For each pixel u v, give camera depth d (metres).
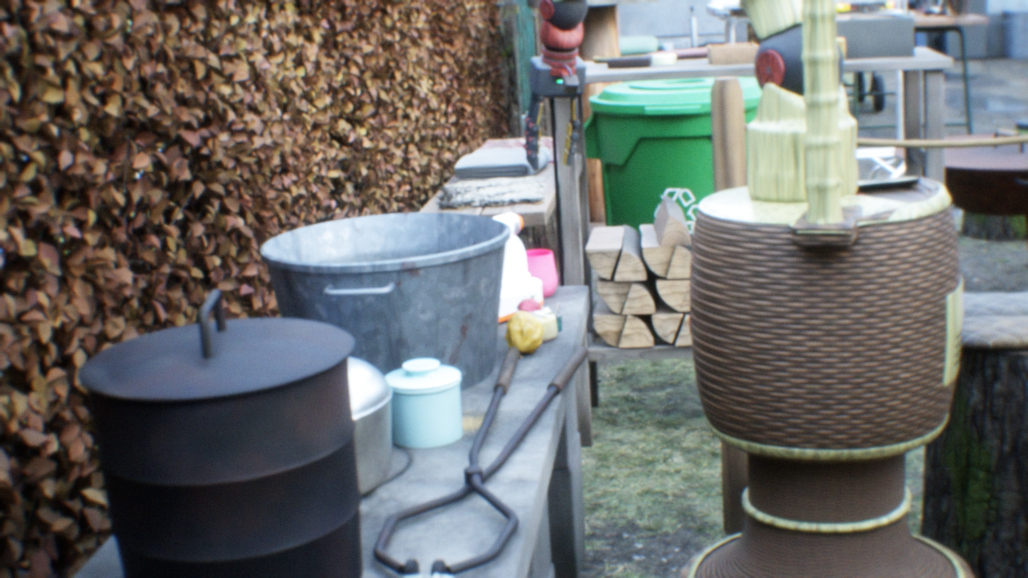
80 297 2.060
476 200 3.995
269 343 1.395
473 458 1.721
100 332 2.104
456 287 2.024
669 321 3.273
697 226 1.969
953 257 1.887
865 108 9.551
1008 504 2.302
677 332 3.324
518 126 7.083
